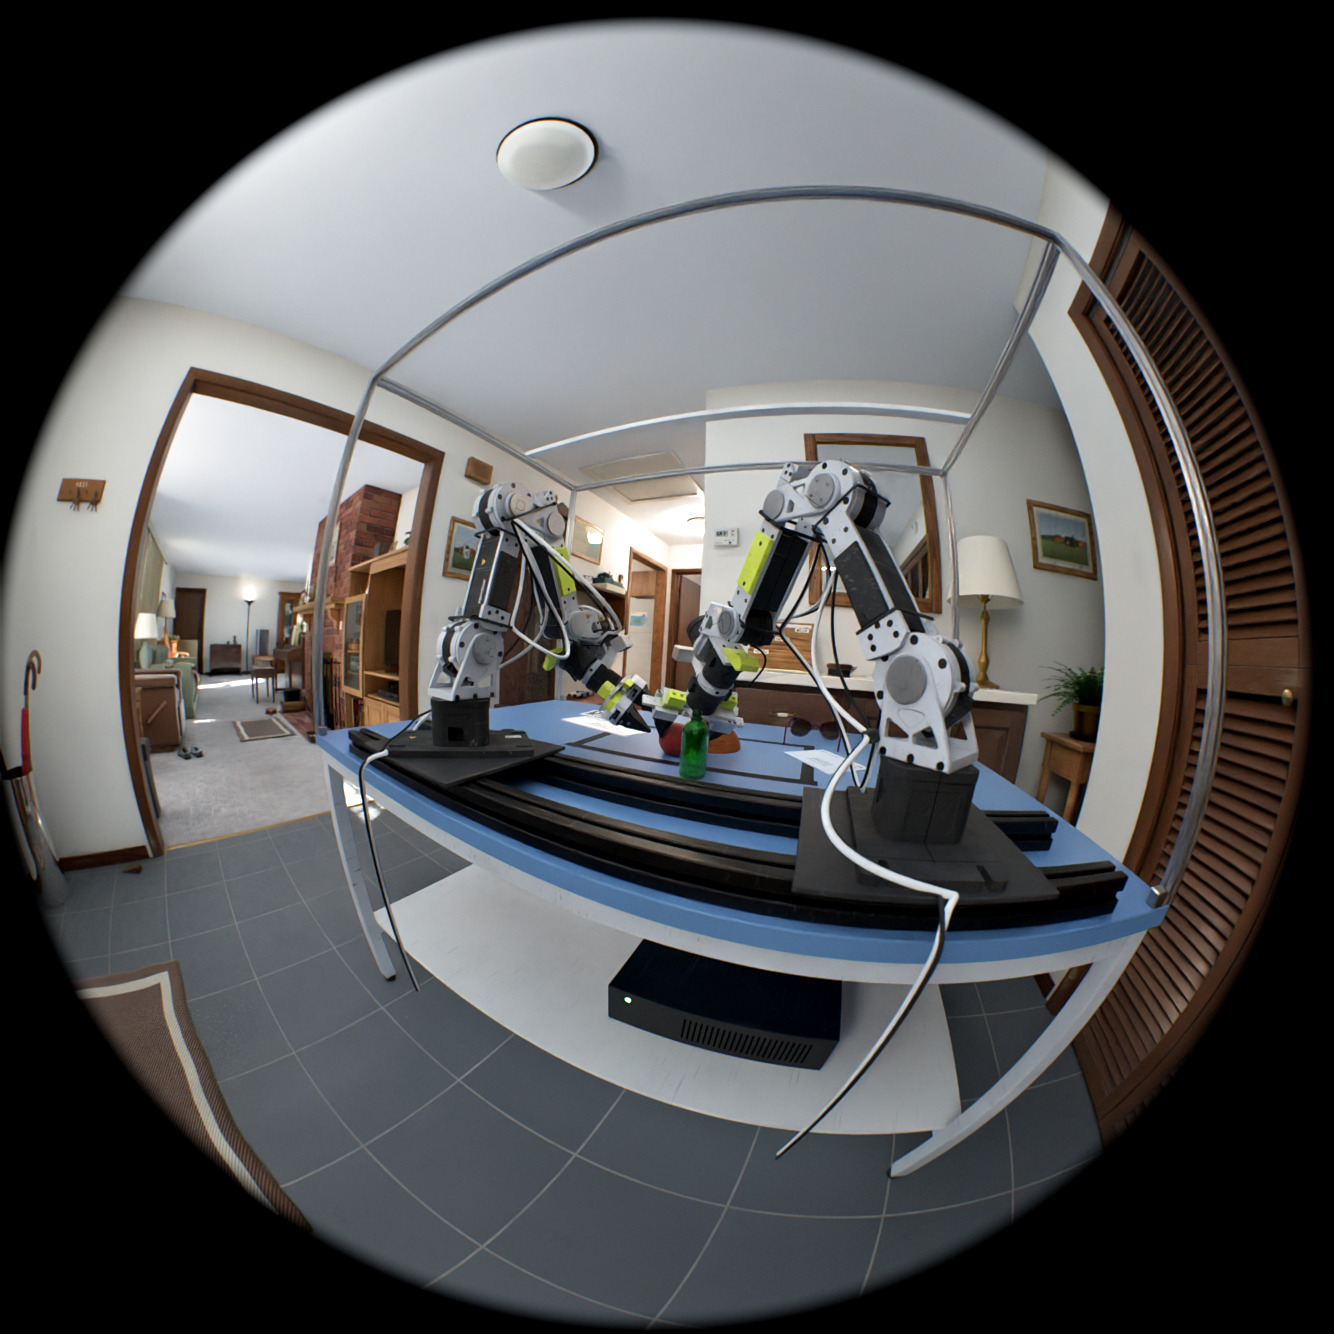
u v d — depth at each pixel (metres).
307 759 2.016
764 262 0.781
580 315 1.146
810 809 0.359
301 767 1.852
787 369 1.427
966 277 0.487
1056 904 0.148
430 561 1.917
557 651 0.708
